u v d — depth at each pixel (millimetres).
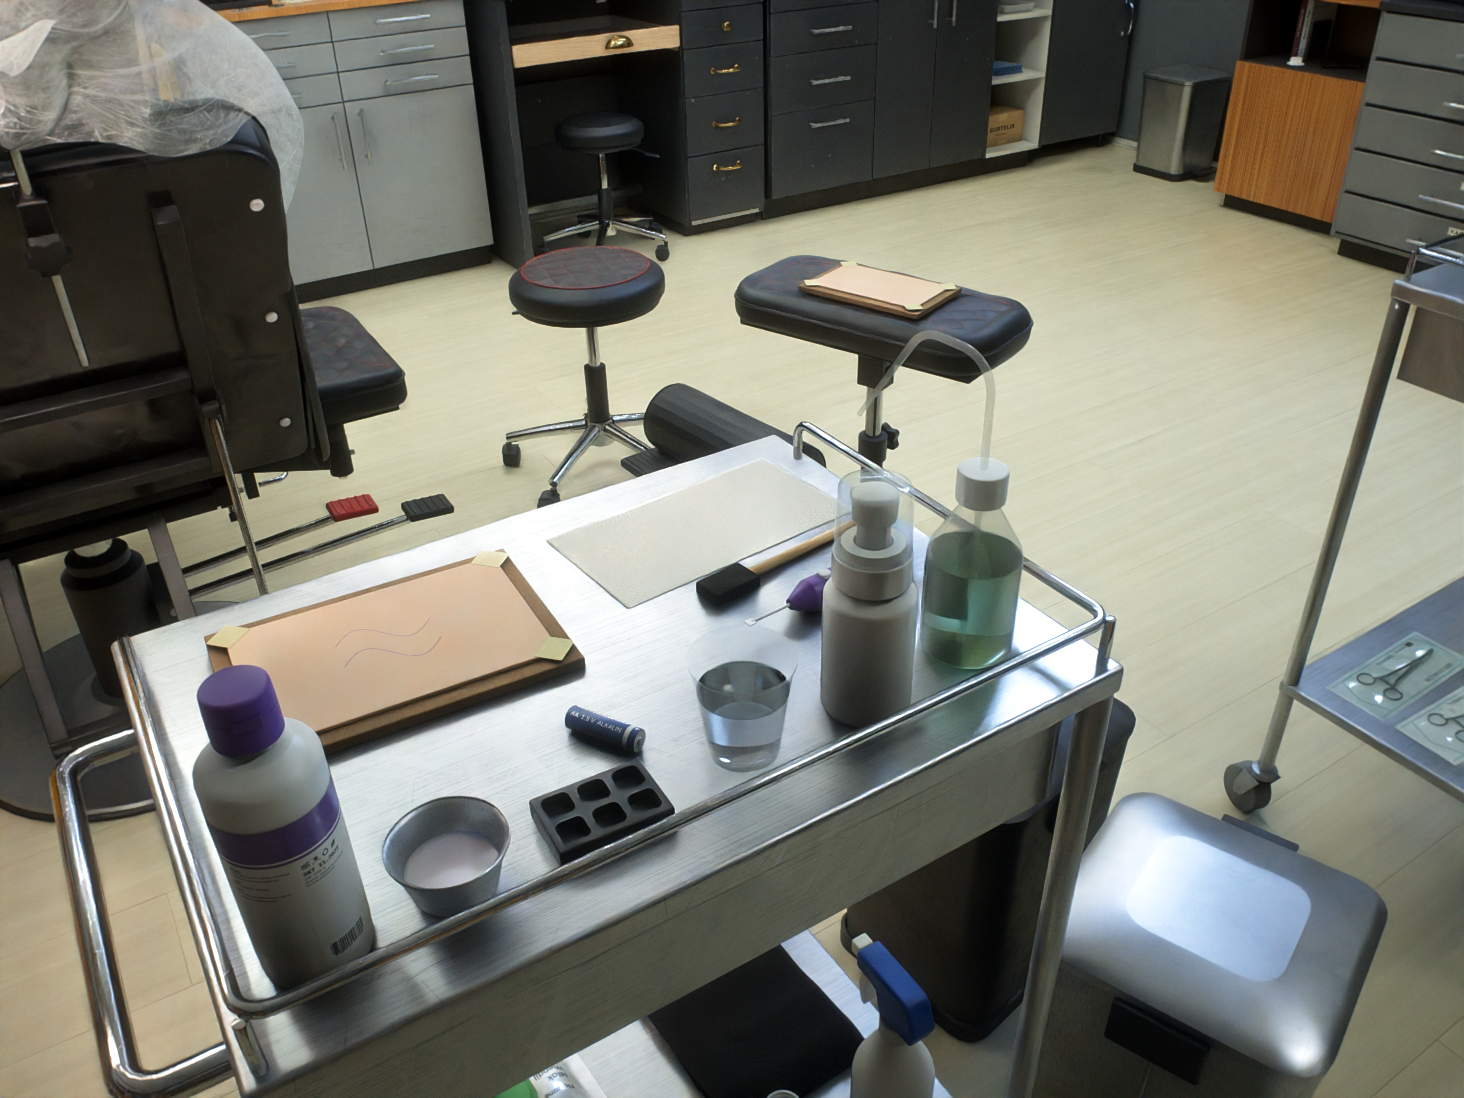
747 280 1700
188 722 712
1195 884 1128
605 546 871
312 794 497
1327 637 2141
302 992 499
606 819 627
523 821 635
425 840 605
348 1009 535
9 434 1358
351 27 3460
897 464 2753
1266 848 1170
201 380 1405
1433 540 2413
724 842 619
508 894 542
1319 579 1532
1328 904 1103
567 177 4484
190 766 678
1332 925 1083
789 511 908
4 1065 1450
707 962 676
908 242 4169
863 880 727
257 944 531
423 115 3691
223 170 1205
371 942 563
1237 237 4147
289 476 2783
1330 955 1056
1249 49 4176
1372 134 3681
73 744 1528
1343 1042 1434
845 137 4390
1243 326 3433
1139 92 5134
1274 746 1686
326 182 3623
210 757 490
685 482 954
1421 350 1343
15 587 1534
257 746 480
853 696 678
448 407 3087
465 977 549
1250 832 1215
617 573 840
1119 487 2635
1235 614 2211
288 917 514
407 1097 589
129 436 1459
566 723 691
